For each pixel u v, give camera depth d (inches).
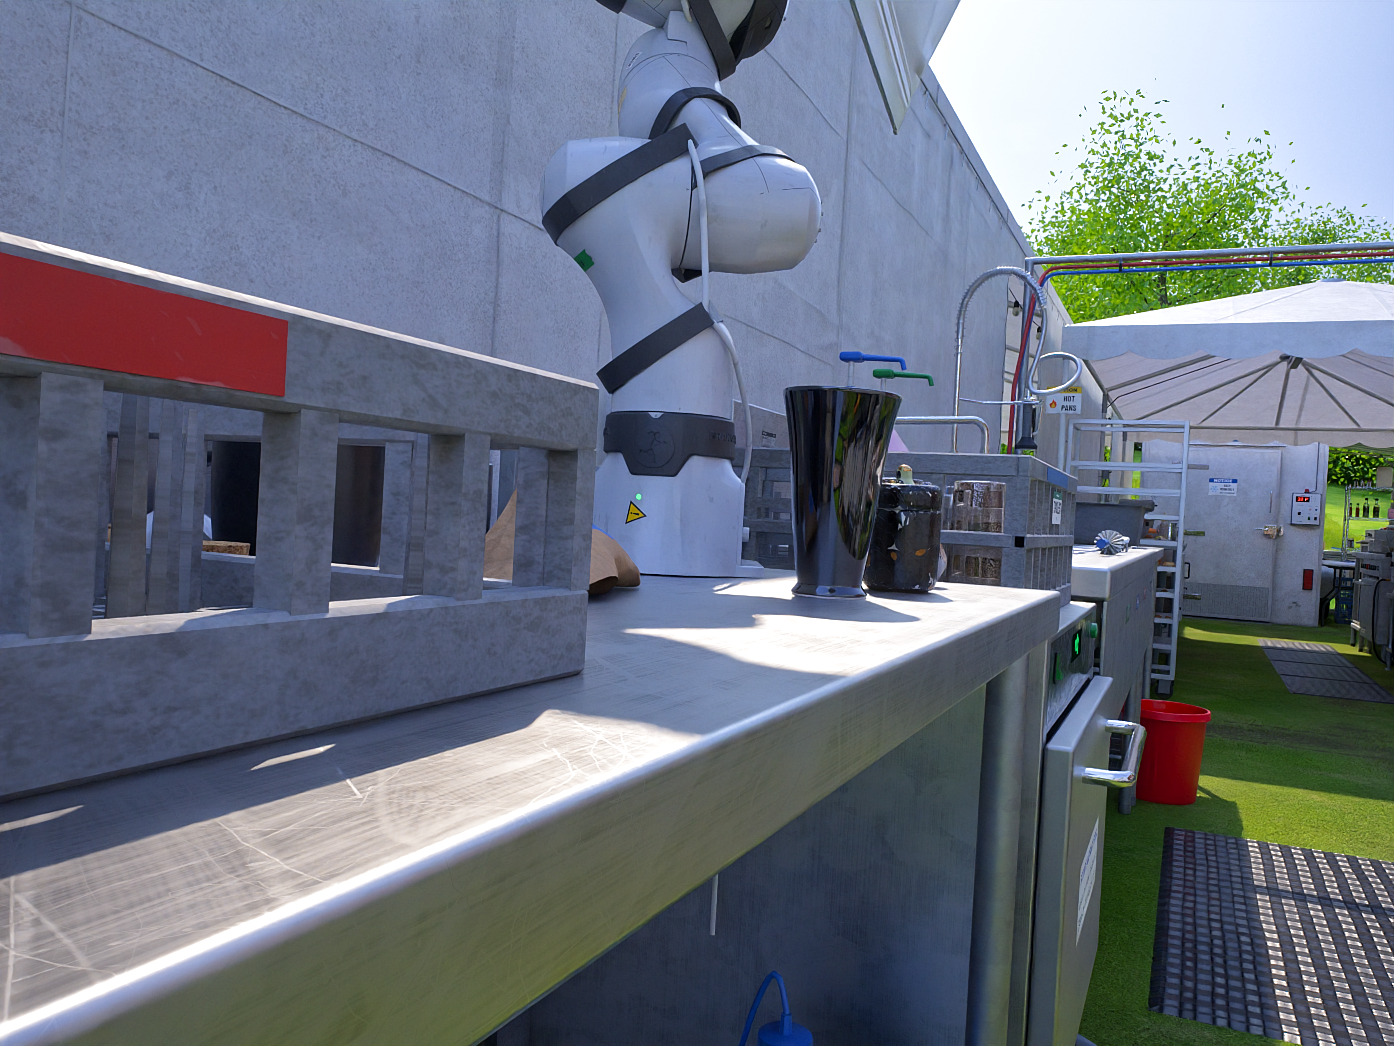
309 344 9.73
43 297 7.46
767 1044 37.50
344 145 46.44
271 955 5.70
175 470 12.66
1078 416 333.45
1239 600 487.89
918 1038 44.11
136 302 8.11
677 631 20.13
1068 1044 47.38
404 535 15.27
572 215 36.24
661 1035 48.99
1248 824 142.14
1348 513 524.33
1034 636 33.64
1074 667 52.63
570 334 64.05
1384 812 152.59
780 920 46.67
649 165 36.18
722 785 11.23
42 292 7.45
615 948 50.04
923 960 44.06
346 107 46.42
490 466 50.53
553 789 8.63
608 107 66.29
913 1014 44.21
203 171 40.10
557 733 10.72
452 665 11.89
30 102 34.07
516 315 58.67
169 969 5.18
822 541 30.05
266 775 8.58
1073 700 62.88
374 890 6.46
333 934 6.12
